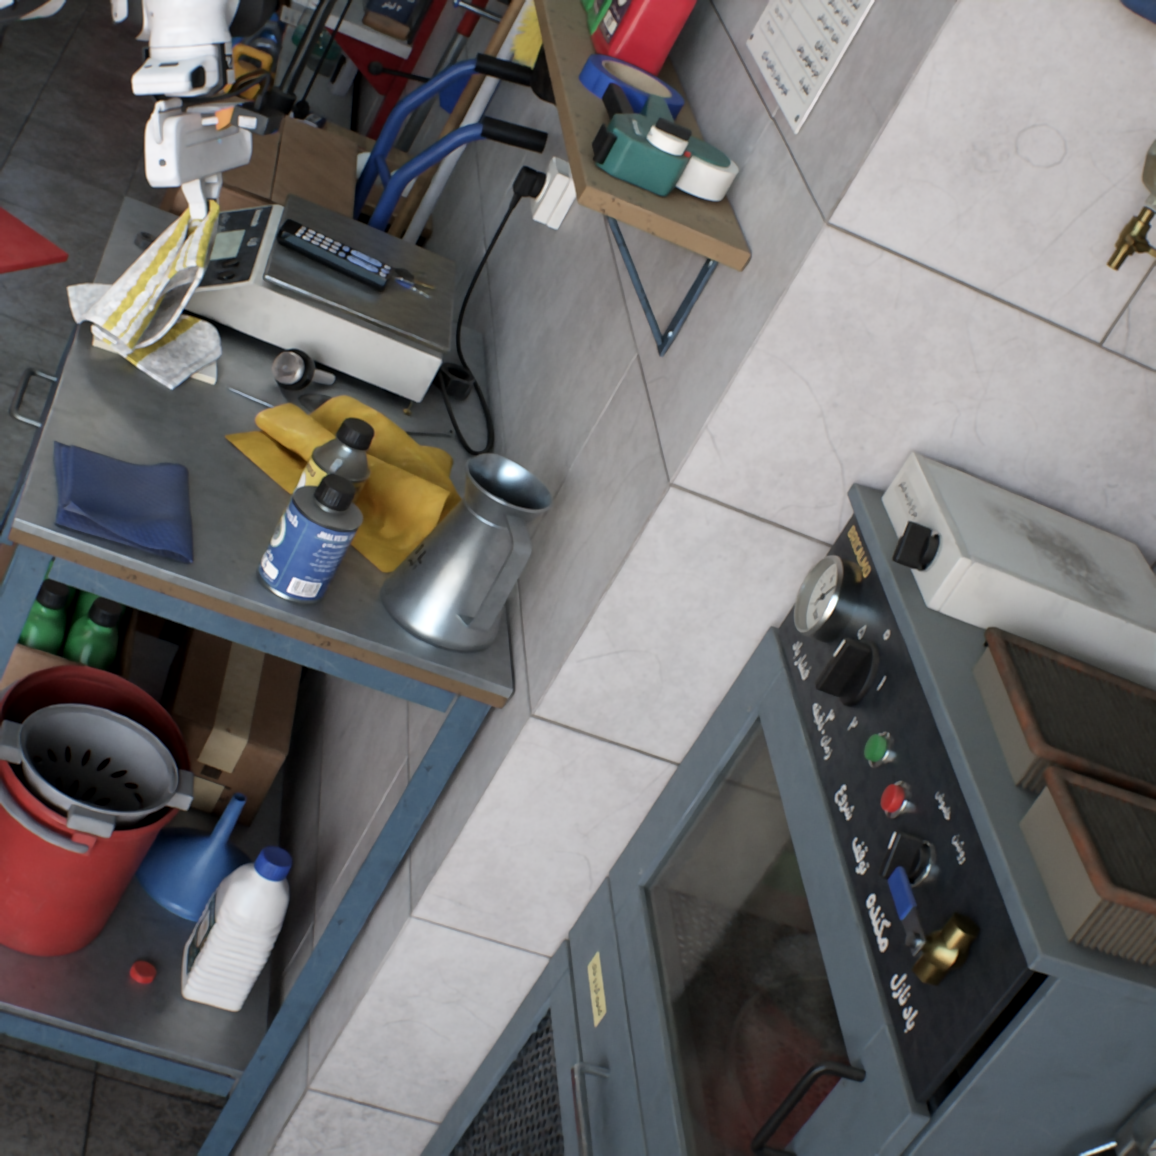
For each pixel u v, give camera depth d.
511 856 2.075
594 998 1.970
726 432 1.829
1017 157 1.706
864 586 1.765
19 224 2.601
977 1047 1.470
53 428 2.064
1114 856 1.343
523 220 2.846
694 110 2.240
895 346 1.795
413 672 2.027
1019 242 1.749
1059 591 1.688
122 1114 2.457
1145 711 1.605
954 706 1.543
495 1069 2.150
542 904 2.113
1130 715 1.587
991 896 1.391
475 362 2.699
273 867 2.329
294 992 2.262
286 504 2.153
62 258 2.585
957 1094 1.367
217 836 2.544
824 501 1.876
